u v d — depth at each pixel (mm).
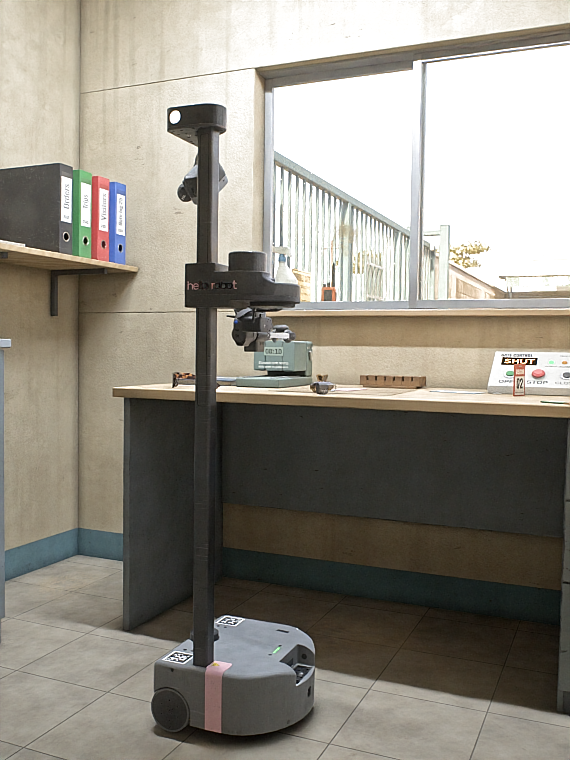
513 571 2490
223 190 2863
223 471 2859
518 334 2459
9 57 2746
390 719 1801
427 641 2292
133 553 2346
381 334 2640
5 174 2687
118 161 3044
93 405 3133
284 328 2524
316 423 2705
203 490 1689
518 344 2460
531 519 2425
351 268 6216
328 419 2686
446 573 2578
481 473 2482
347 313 2633
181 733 1720
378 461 2619
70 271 2946
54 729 1726
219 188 1814
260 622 1989
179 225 2943
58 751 1632
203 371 1679
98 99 3073
